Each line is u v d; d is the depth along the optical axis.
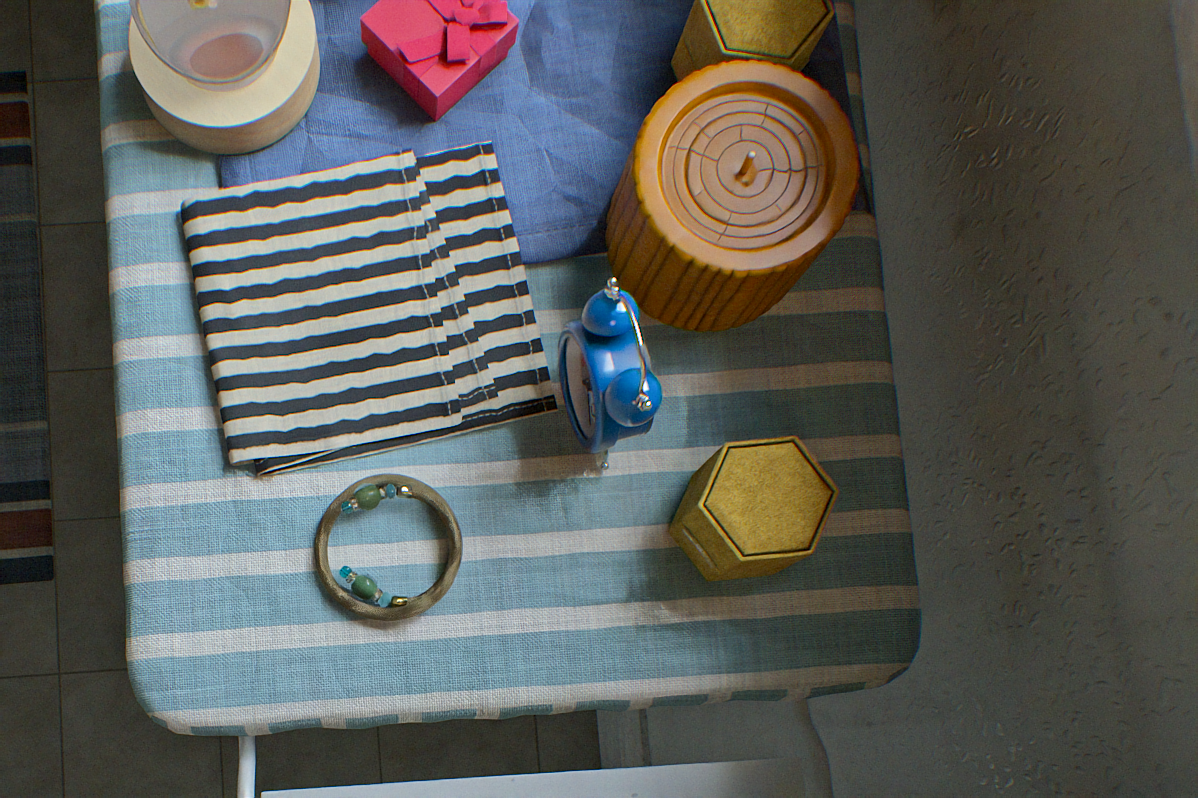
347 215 0.529
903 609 0.517
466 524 0.521
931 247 0.575
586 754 1.402
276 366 0.523
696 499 0.479
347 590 0.518
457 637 0.516
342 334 0.525
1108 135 0.440
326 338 0.525
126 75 0.545
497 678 0.514
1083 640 0.474
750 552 0.468
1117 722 0.457
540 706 0.518
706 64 0.506
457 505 0.522
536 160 0.536
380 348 0.524
